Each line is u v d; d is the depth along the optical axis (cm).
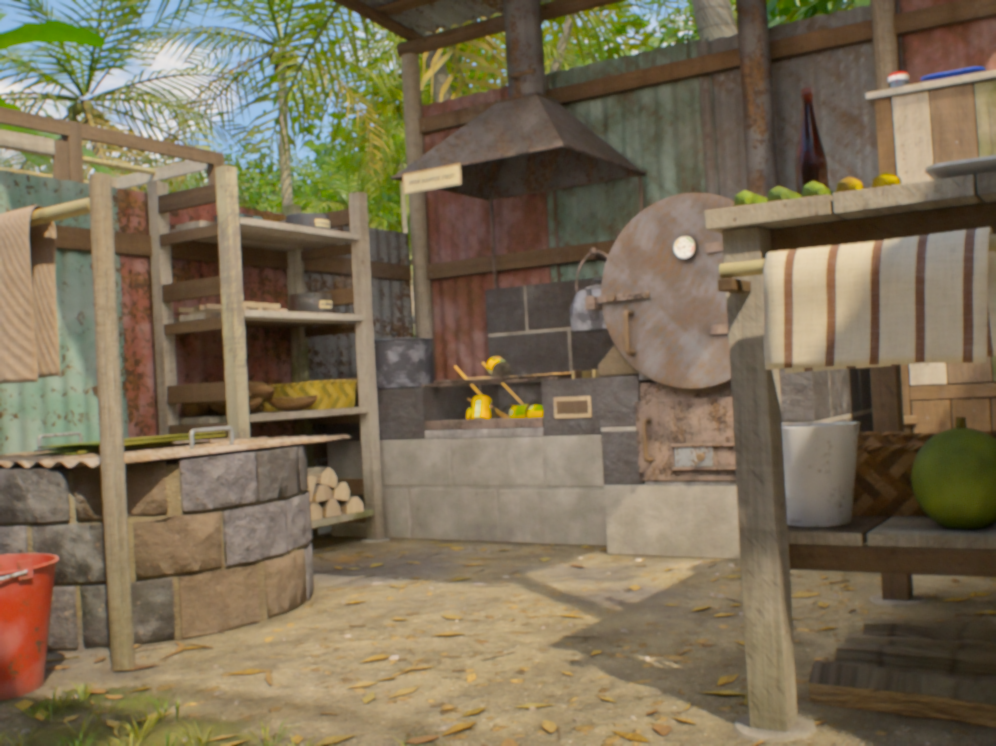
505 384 449.0
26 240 239.4
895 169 329.3
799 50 404.0
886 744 157.4
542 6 461.5
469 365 494.4
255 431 410.6
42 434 306.5
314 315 382.2
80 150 498.9
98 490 248.1
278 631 257.8
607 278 339.9
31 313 239.6
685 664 208.6
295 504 286.8
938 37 381.6
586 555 346.8
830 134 403.6
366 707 191.5
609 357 346.1
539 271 473.7
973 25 376.6
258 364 413.5
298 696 200.7
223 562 261.8
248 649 240.7
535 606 271.4
